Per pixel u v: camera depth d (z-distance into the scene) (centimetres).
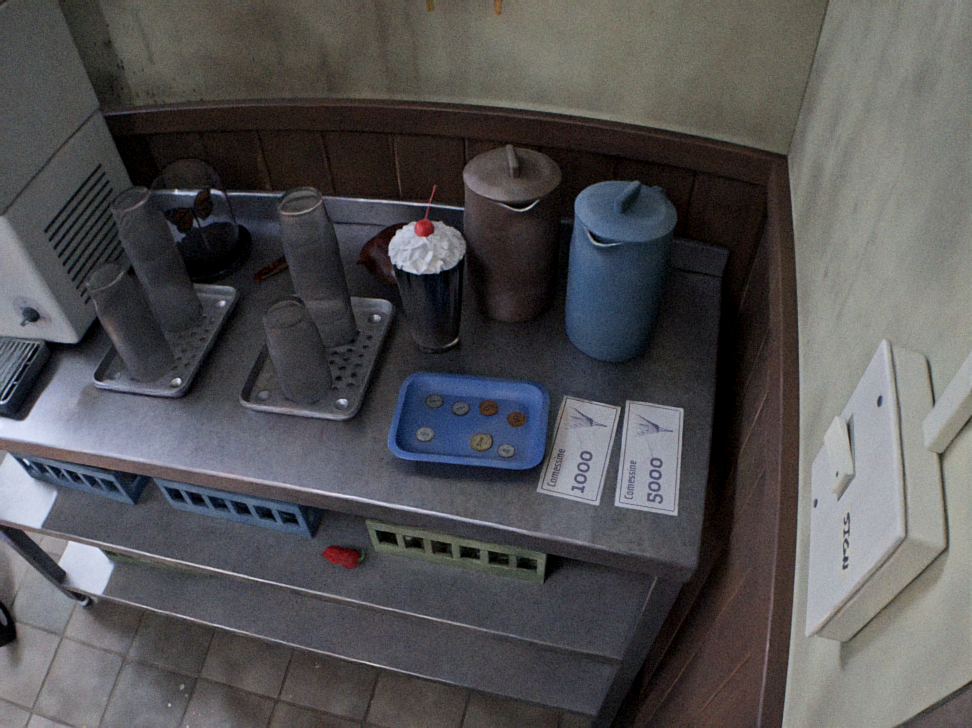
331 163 99.8
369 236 106.5
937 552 30.4
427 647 149.0
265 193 105.9
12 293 90.4
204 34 81.3
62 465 122.7
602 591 117.2
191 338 98.8
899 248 40.3
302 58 83.5
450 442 88.8
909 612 33.5
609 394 91.2
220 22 79.3
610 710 135.8
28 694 163.7
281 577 121.2
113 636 169.1
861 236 48.5
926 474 31.5
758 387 83.6
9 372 99.8
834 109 57.6
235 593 156.3
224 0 76.0
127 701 162.1
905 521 30.5
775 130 77.1
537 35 74.5
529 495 85.6
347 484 87.6
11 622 171.1
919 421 32.8
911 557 31.4
